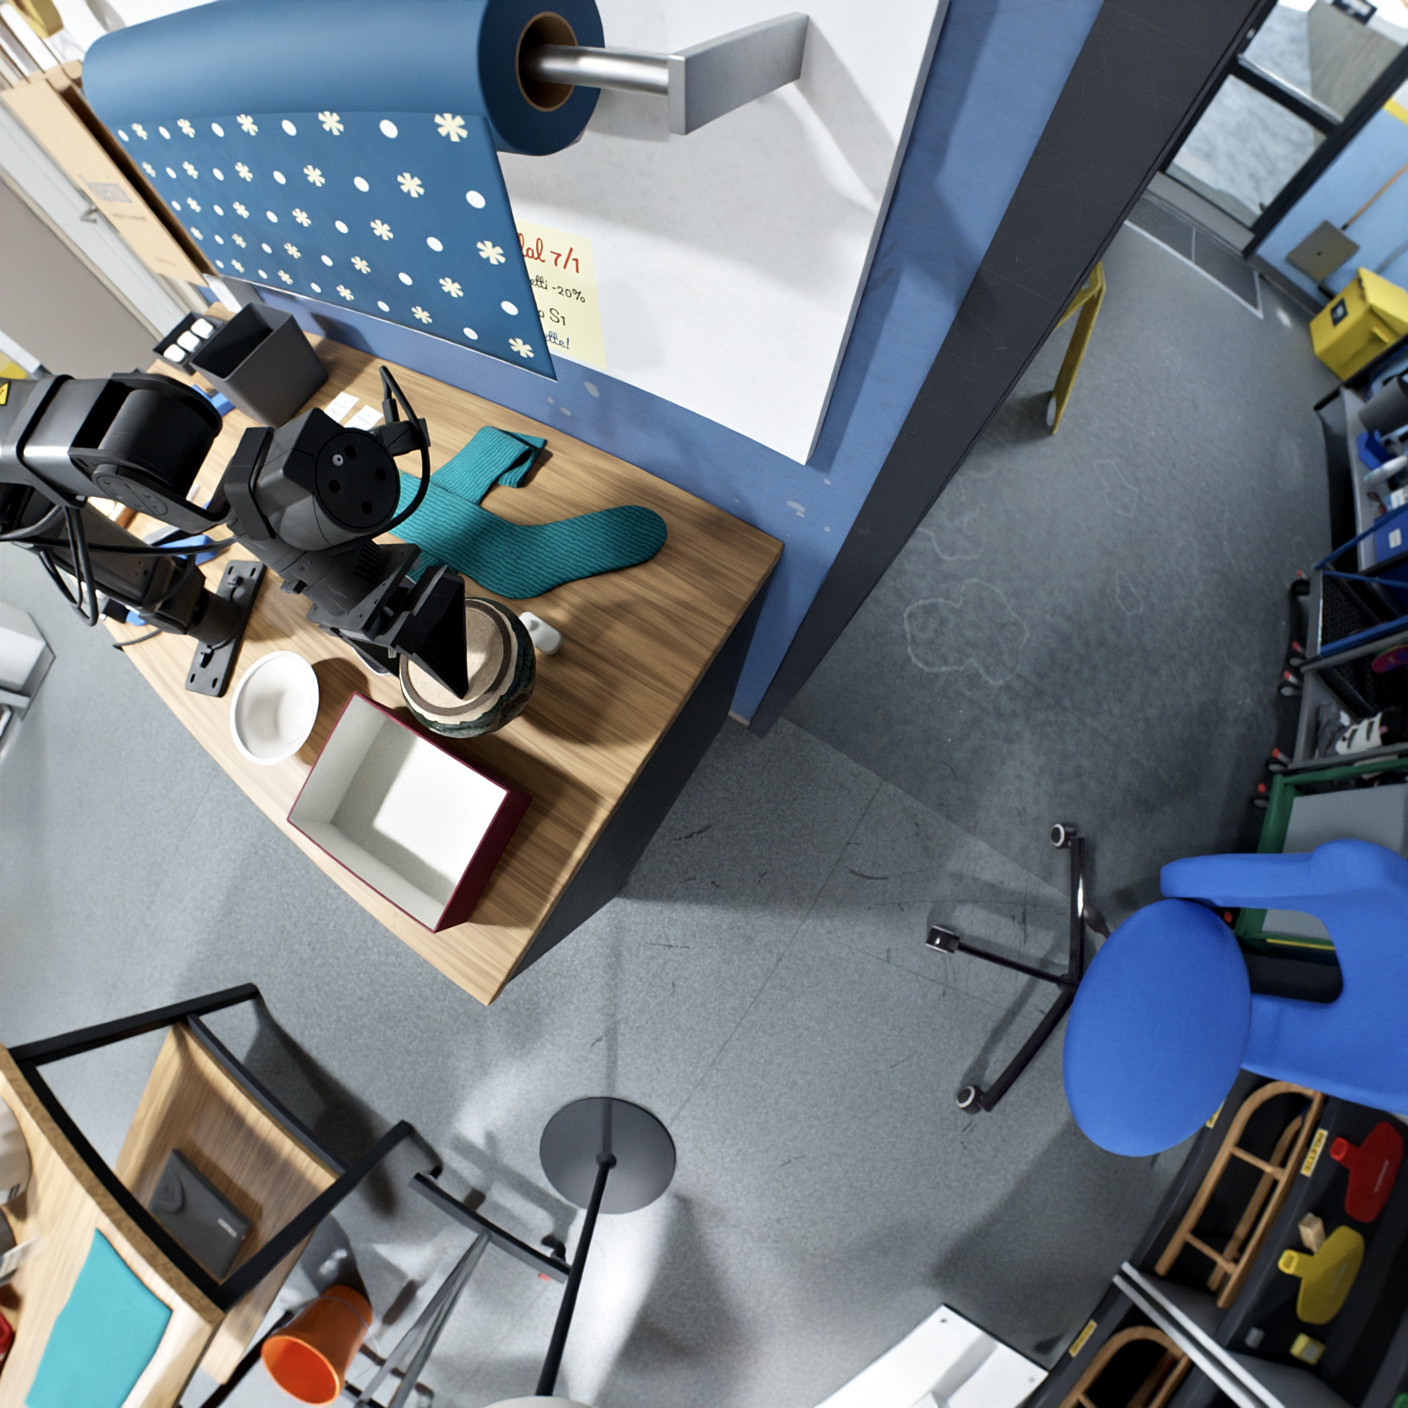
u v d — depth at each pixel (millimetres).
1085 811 1422
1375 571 1360
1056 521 1643
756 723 1354
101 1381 366
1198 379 1894
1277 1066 715
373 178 194
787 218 240
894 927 1353
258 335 596
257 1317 771
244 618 565
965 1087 1238
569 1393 999
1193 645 1553
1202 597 1599
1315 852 594
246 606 566
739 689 1210
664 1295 1101
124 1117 1129
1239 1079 1164
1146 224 2252
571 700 553
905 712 1483
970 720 1480
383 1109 1212
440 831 519
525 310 254
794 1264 1128
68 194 678
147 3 179
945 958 1333
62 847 1334
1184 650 1547
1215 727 1486
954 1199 1167
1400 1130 772
